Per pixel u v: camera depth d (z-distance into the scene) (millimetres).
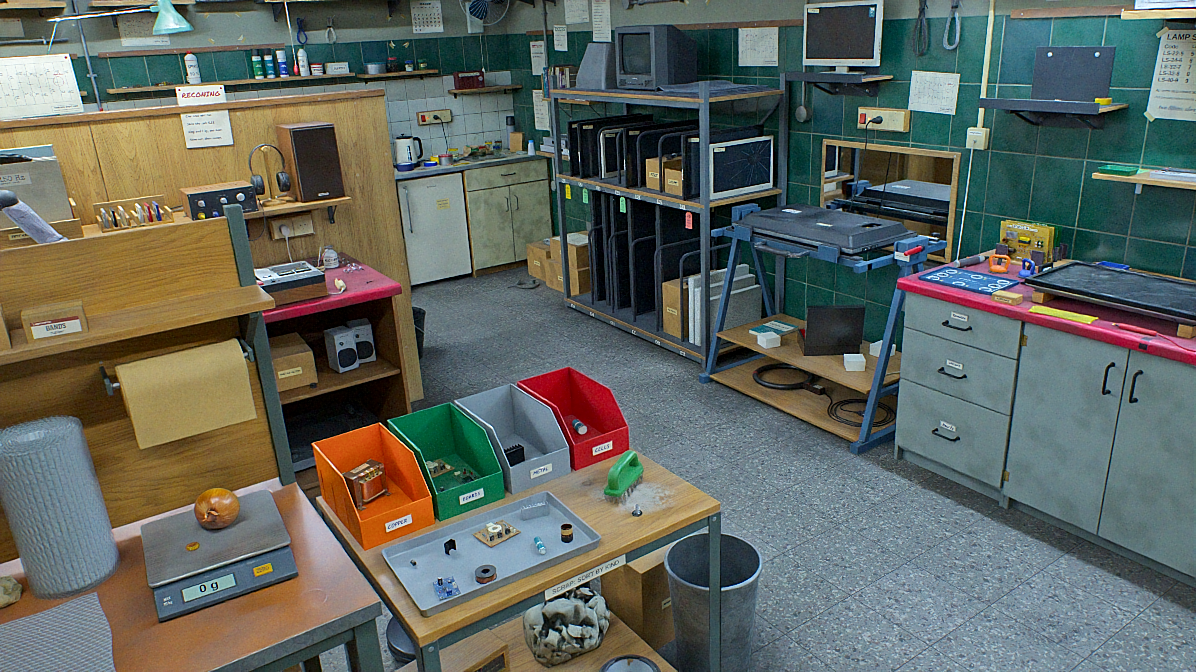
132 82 5331
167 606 1448
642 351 4878
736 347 4690
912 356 3354
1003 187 3581
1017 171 3515
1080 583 2759
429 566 1755
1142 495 2731
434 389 4498
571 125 5148
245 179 3627
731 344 4725
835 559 2940
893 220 4065
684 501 1952
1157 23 2972
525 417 2235
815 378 4306
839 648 2528
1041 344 2894
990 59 3498
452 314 5675
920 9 3676
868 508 3231
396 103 6316
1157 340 2578
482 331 5328
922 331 3287
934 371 3284
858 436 3697
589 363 4743
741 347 4713
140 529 1722
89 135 3266
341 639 1468
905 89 3859
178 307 1592
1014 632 2558
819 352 3996
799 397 4101
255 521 1642
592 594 2444
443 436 2185
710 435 3857
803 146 4437
